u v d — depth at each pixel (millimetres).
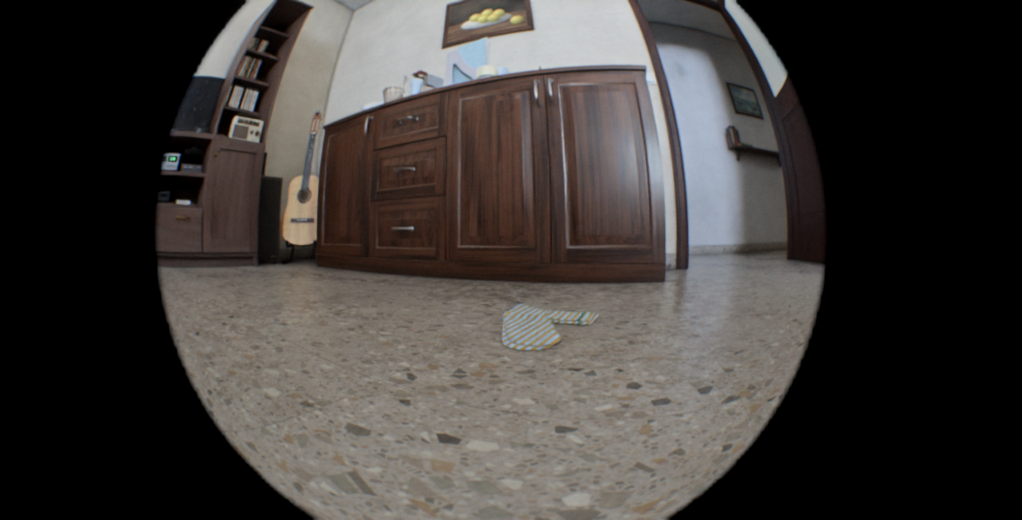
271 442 131
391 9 2183
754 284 707
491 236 1278
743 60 2003
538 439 211
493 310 730
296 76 1971
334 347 410
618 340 459
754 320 386
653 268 1044
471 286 1117
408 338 497
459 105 1344
